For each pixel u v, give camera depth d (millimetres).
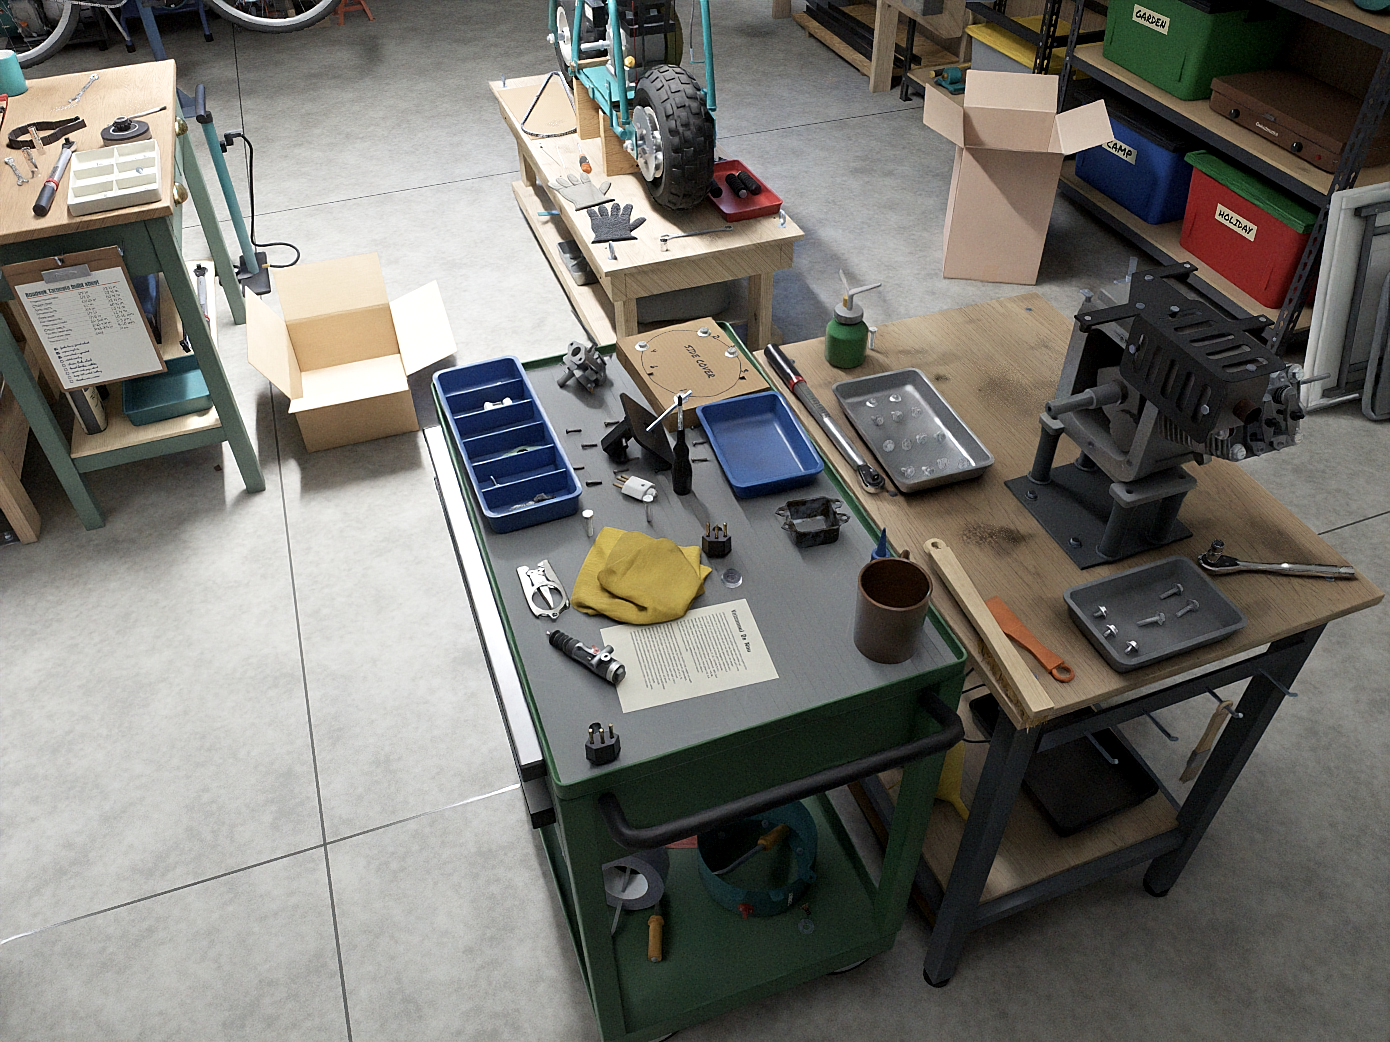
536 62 5024
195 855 1955
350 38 5323
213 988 1770
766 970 1634
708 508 1395
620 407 1560
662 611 1234
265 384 3076
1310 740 2123
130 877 1922
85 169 2257
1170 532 1391
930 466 1487
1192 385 1037
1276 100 2980
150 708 2208
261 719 2187
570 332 3264
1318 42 3185
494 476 1435
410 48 5196
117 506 2684
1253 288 3136
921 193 3954
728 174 2974
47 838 1981
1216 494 1477
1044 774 1823
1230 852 1942
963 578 1313
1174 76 3208
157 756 2119
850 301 1658
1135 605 1319
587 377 1563
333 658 2307
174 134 2497
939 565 1331
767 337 3035
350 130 4447
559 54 3463
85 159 2326
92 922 1856
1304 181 2823
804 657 1206
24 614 2409
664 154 2636
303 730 2166
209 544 2577
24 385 2326
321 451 2842
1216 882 1898
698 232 2780
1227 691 2218
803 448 1451
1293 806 2011
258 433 2904
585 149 3191
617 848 1235
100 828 1997
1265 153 2938
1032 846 1724
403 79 4881
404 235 3744
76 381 2331
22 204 2191
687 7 5624
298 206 3925
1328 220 2683
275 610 2414
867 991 1762
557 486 1415
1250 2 3020
